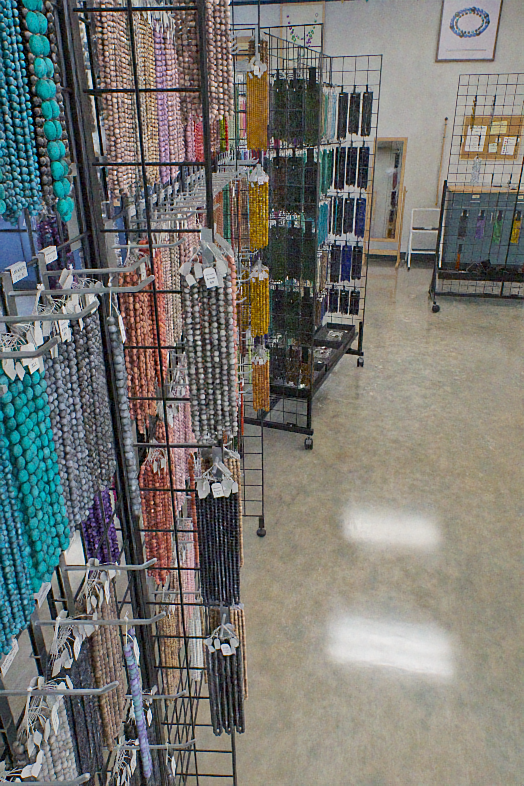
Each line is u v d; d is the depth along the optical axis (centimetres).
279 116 249.4
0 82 41.5
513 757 157.6
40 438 48.4
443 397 364.6
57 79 50.7
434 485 276.1
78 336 55.8
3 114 43.3
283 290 282.0
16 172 44.6
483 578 219.5
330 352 358.8
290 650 190.1
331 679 180.0
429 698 173.9
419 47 634.2
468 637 194.4
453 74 638.4
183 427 113.1
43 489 49.2
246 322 207.0
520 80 628.4
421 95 652.8
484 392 371.0
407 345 450.4
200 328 77.5
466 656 187.5
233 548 86.0
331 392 372.4
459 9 611.7
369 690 176.5
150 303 88.8
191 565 124.4
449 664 184.8
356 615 203.4
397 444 311.6
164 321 94.9
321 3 633.5
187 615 123.7
